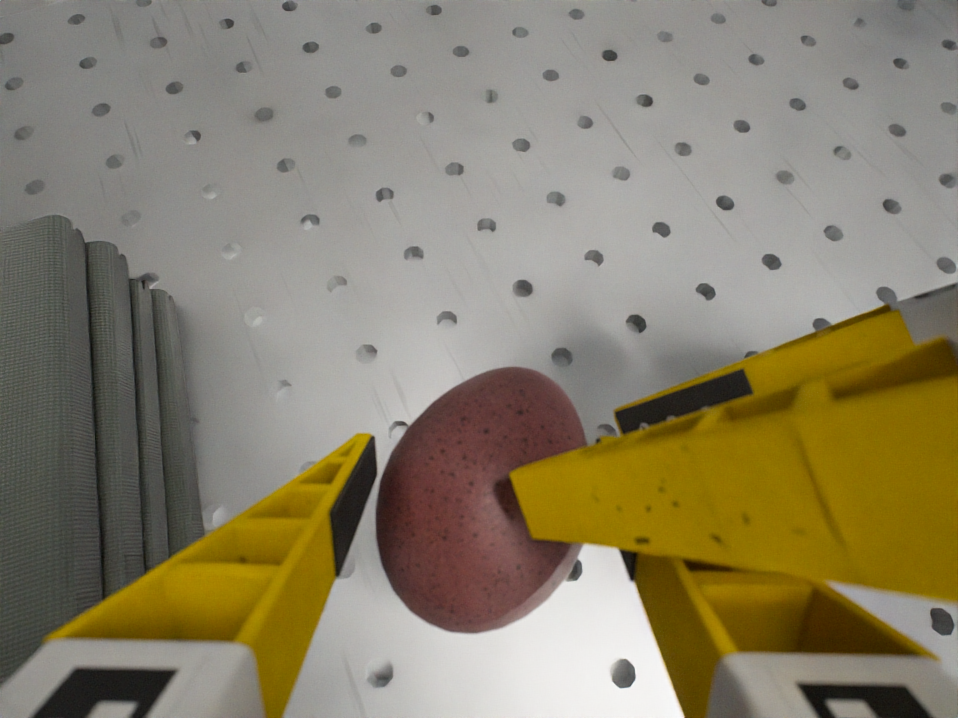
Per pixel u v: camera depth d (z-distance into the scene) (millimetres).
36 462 167
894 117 353
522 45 371
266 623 70
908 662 63
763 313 294
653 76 362
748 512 59
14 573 155
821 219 320
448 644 228
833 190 328
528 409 127
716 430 60
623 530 78
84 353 196
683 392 132
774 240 313
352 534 111
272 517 101
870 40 382
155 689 59
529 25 379
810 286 302
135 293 245
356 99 348
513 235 310
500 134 339
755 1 395
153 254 299
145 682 60
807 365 115
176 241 303
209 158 326
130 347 223
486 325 287
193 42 364
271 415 265
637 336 287
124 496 192
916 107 357
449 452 117
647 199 322
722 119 349
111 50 359
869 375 64
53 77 349
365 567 239
